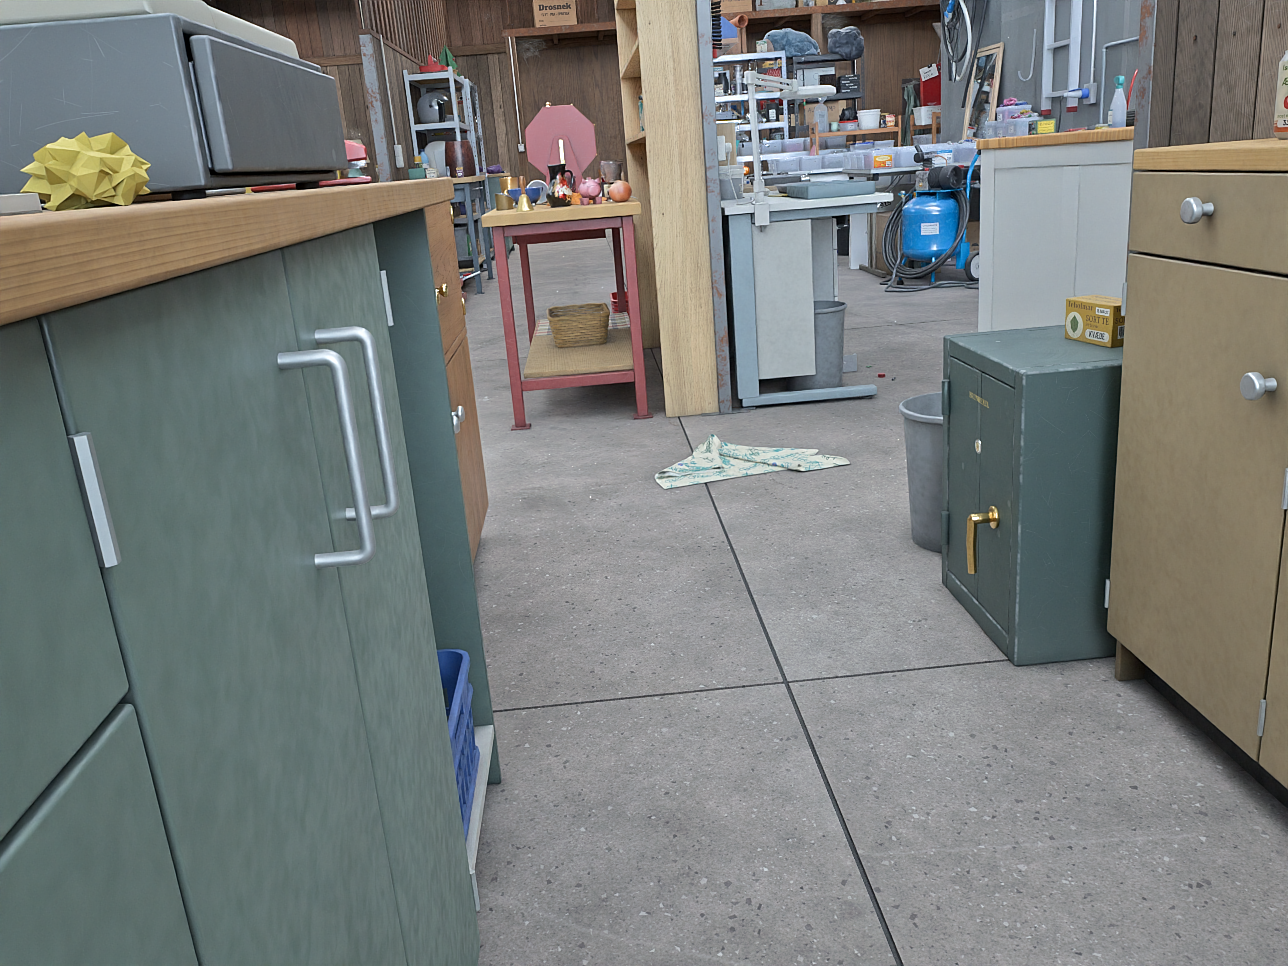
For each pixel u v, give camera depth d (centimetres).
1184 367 148.6
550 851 148.7
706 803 156.8
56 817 34.4
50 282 33.2
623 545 264.9
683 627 216.0
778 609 220.8
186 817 44.3
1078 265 292.6
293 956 56.0
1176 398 151.4
